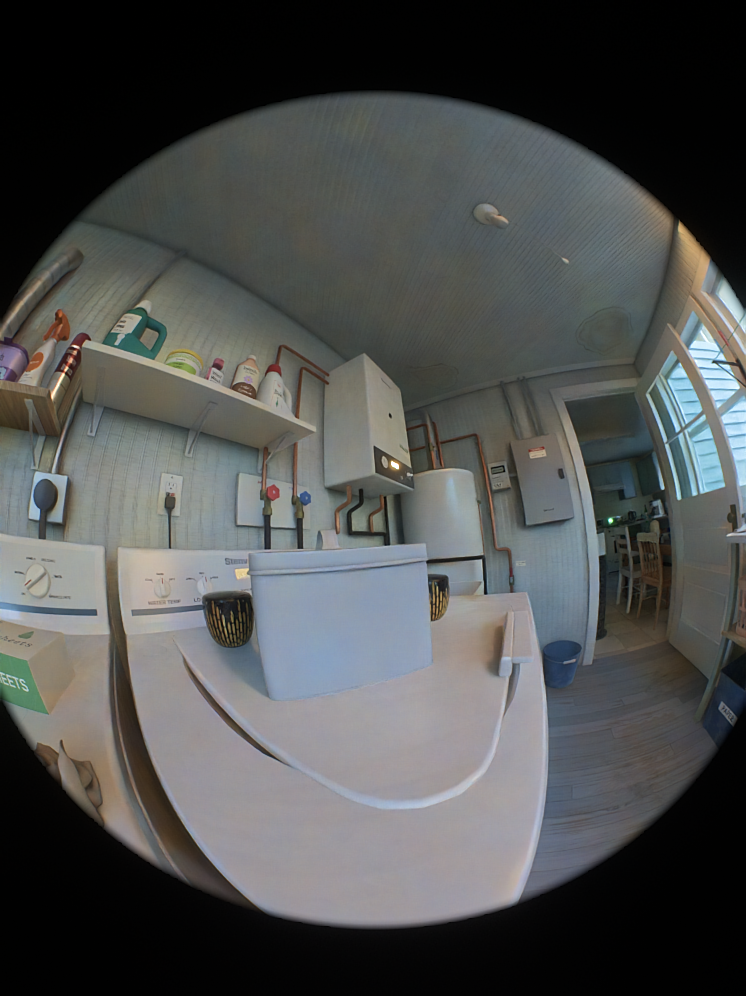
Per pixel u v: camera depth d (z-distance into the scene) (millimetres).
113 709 74
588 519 1209
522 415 1528
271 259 580
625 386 999
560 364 1255
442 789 66
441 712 146
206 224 277
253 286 700
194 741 86
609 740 341
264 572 188
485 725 117
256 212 319
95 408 253
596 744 371
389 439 1088
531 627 291
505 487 1519
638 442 2363
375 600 227
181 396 410
